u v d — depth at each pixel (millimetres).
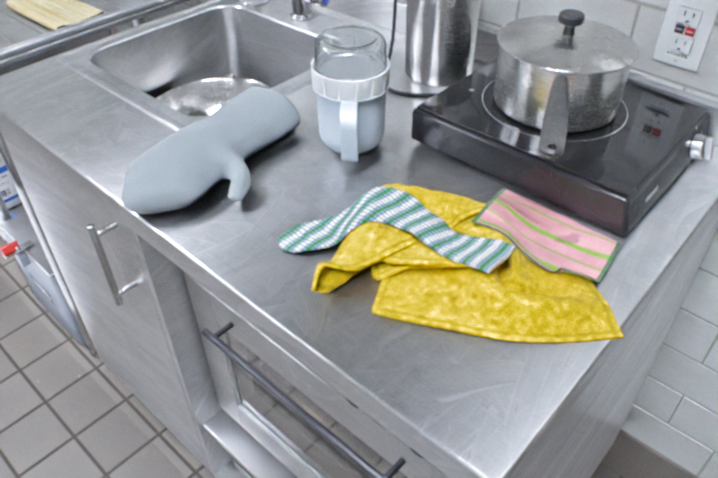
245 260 752
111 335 1391
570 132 839
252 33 1380
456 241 734
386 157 916
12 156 1213
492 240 715
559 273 723
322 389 852
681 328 1164
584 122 825
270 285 720
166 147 842
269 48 1363
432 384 614
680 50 911
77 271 1309
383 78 843
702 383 1192
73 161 918
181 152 836
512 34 850
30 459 1529
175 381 1195
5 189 1871
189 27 1343
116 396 1671
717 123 914
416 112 901
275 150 933
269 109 924
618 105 853
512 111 856
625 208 742
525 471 603
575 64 782
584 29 849
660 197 838
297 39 1287
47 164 1065
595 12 980
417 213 768
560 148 658
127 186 797
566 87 759
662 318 968
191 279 991
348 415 836
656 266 737
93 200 981
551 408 591
